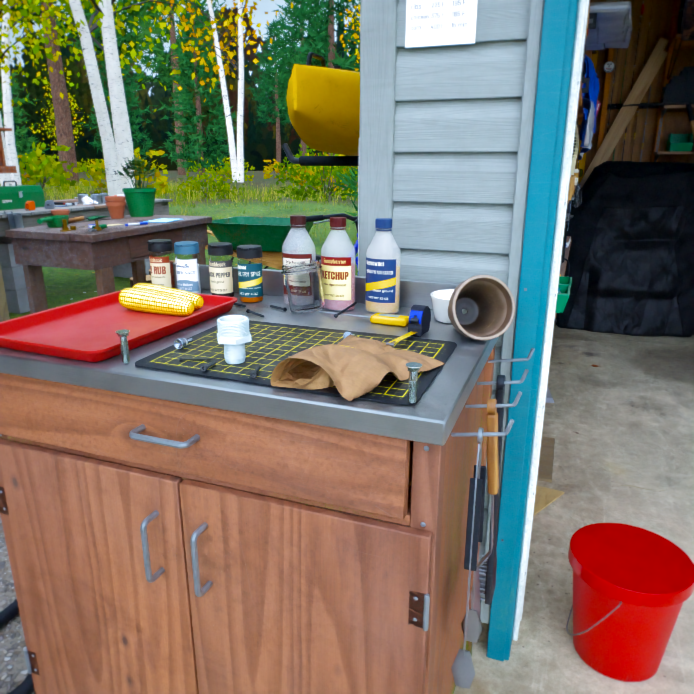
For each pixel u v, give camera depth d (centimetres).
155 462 95.4
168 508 97.3
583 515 213.8
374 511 83.1
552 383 339.9
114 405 95.2
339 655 92.9
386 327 114.5
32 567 114.8
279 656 97.6
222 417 88.0
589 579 140.5
